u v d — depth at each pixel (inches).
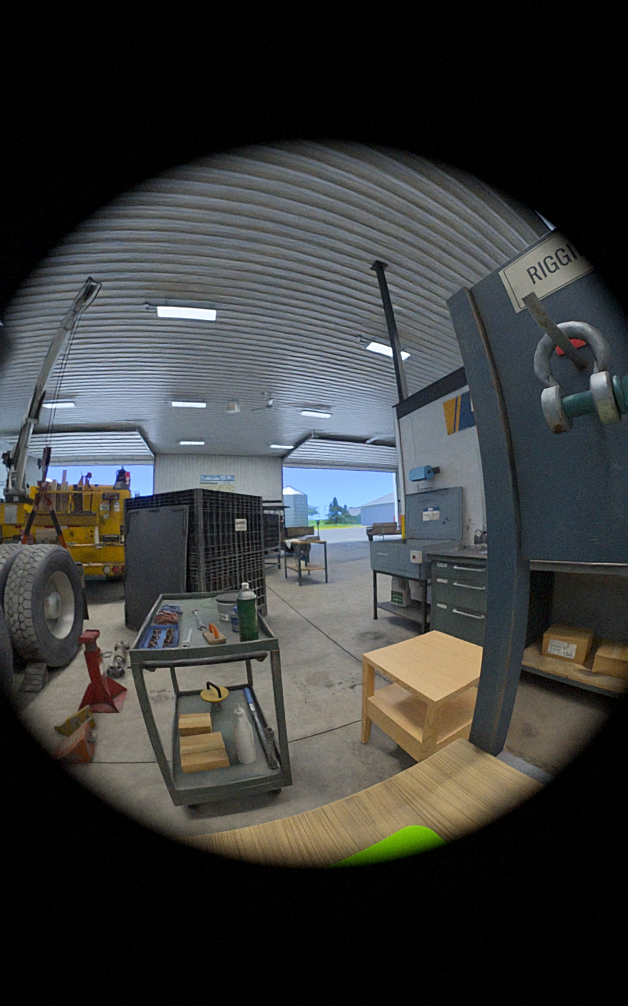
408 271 151.80
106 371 241.47
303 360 279.48
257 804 29.33
